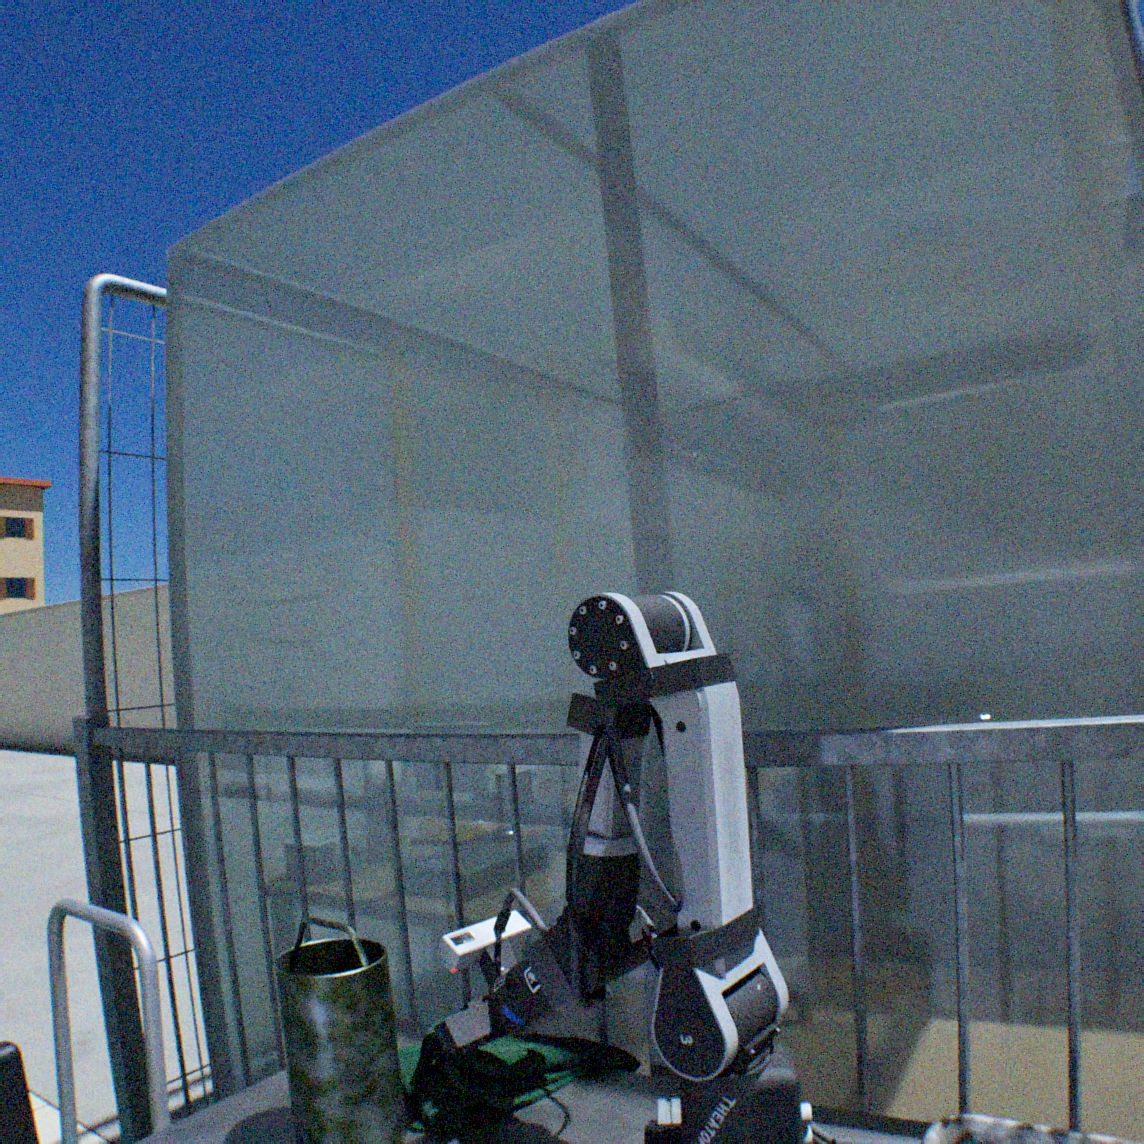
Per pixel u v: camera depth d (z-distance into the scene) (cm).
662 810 82.5
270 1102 76.9
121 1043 137.6
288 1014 67.9
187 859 128.2
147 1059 97.6
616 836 65.1
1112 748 62.4
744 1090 56.5
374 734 106.1
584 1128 70.5
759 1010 58.7
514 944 77.9
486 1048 80.5
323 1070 66.6
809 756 75.9
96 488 157.5
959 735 69.0
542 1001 68.1
